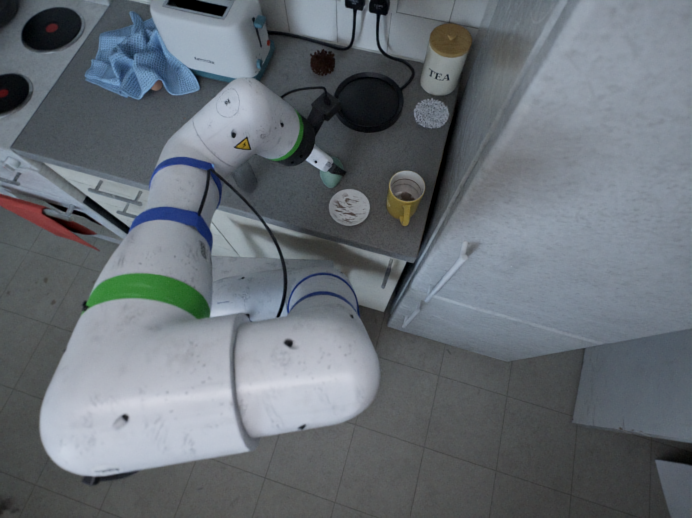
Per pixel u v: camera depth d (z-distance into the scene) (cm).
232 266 98.4
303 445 157.4
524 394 162.8
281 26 110.8
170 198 49.8
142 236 42.4
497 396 162.6
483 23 93.3
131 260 39.0
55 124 102.3
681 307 68.3
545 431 157.8
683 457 153.8
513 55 48.7
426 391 163.8
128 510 150.5
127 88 102.7
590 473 152.4
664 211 46.2
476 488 151.3
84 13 118.7
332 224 91.2
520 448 155.8
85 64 109.3
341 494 151.3
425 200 93.0
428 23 96.8
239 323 34.7
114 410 28.8
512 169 47.2
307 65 107.9
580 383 162.1
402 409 161.5
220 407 29.1
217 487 152.7
